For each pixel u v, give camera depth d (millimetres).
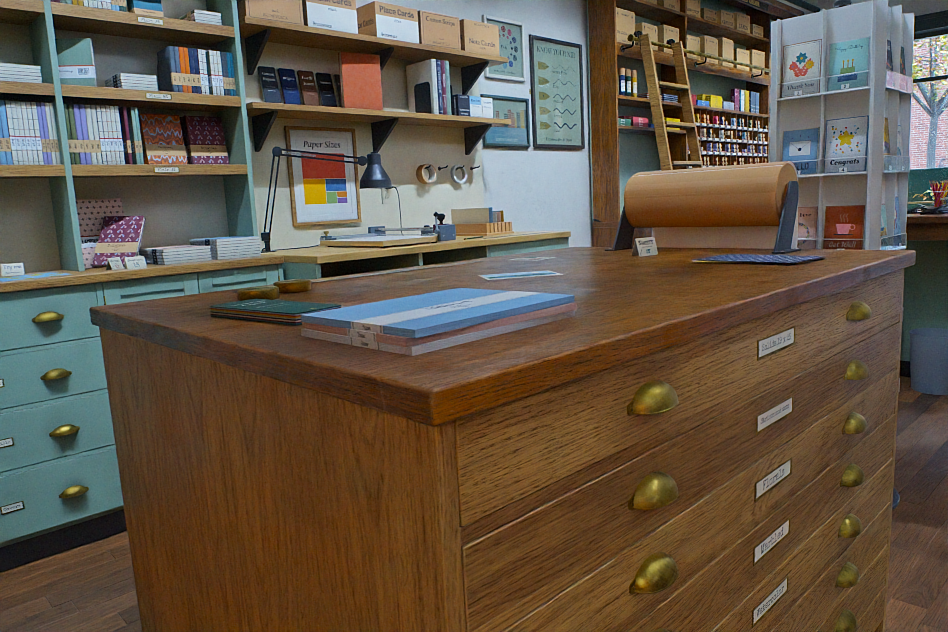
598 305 874
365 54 3136
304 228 3166
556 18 4312
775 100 2234
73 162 2321
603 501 703
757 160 5910
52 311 2131
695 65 5061
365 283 1280
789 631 1104
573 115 4487
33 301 2096
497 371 559
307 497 705
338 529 669
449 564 558
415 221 3614
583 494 678
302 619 755
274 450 744
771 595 1036
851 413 1228
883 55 1995
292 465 719
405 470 574
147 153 2577
